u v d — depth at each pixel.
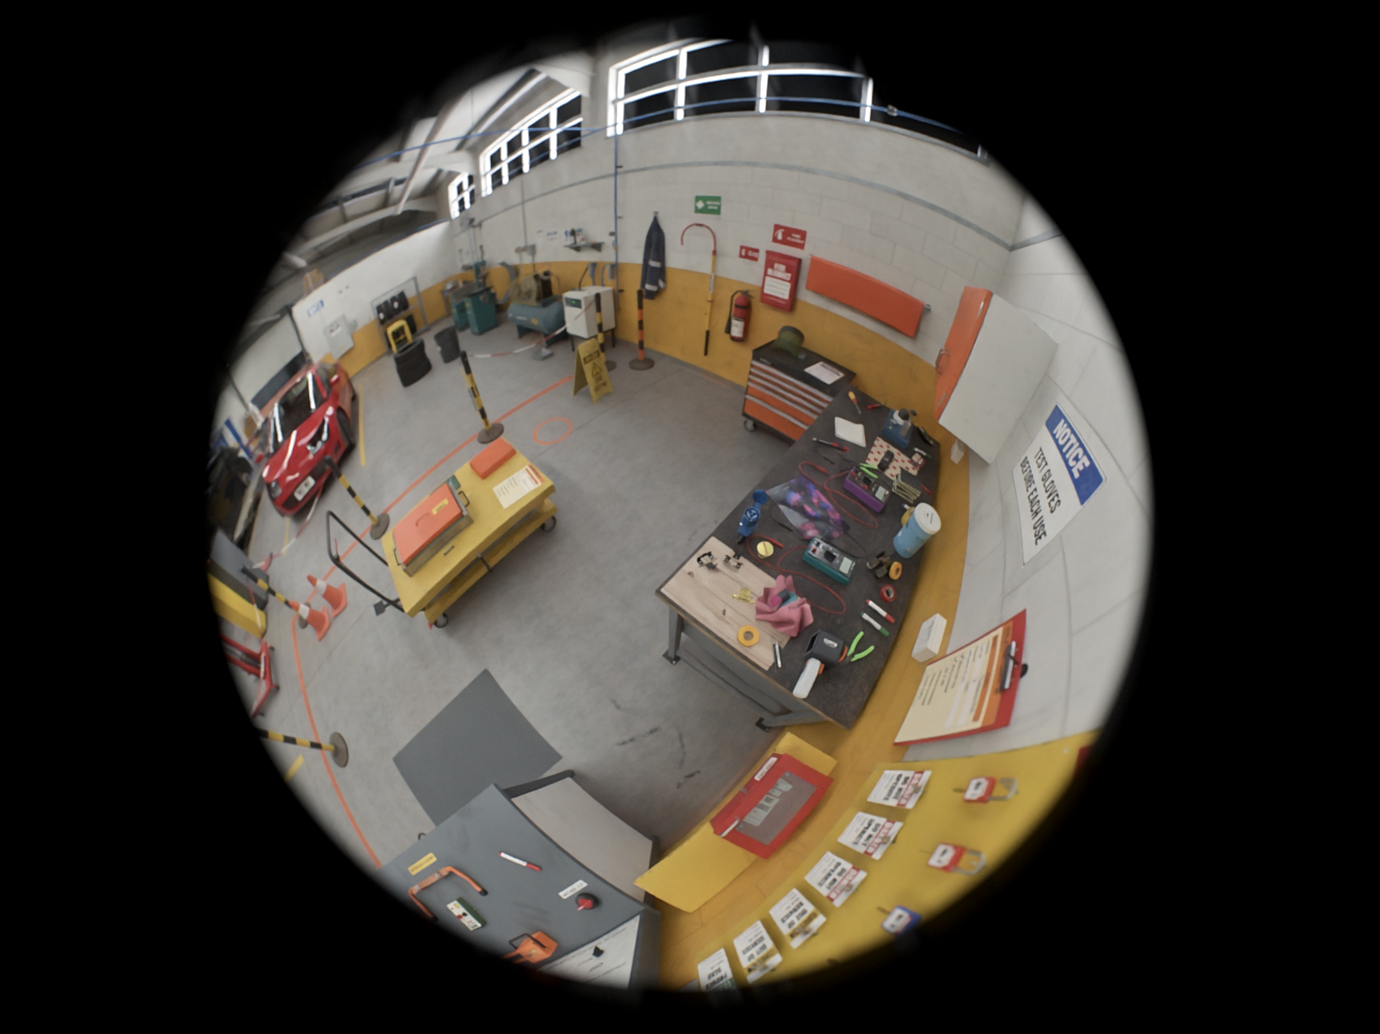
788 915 0.186
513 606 1.818
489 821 0.490
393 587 1.768
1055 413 0.353
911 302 1.416
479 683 1.488
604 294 3.121
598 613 1.839
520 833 0.489
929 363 1.679
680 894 0.398
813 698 0.783
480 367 3.712
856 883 0.176
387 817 0.675
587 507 2.289
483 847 0.418
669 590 0.986
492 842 0.441
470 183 2.969
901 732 0.468
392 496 2.298
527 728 1.376
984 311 0.484
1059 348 0.312
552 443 2.685
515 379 3.404
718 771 1.307
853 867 0.217
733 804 0.564
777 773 0.572
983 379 0.627
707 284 2.533
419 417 3.064
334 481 2.425
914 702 0.509
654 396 3.116
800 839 0.443
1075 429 0.262
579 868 0.443
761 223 1.761
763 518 1.157
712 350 3.066
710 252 2.247
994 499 0.653
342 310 3.189
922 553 1.078
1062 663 0.161
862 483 1.209
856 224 1.311
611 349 3.788
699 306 2.775
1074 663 0.135
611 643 1.735
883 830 0.252
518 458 1.941
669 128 1.263
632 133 1.411
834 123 0.682
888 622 0.913
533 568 1.985
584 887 0.396
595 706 1.509
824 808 0.499
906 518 1.131
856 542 1.106
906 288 1.428
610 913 0.336
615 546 2.112
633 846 0.802
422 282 4.763
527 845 0.465
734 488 2.435
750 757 1.353
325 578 1.664
